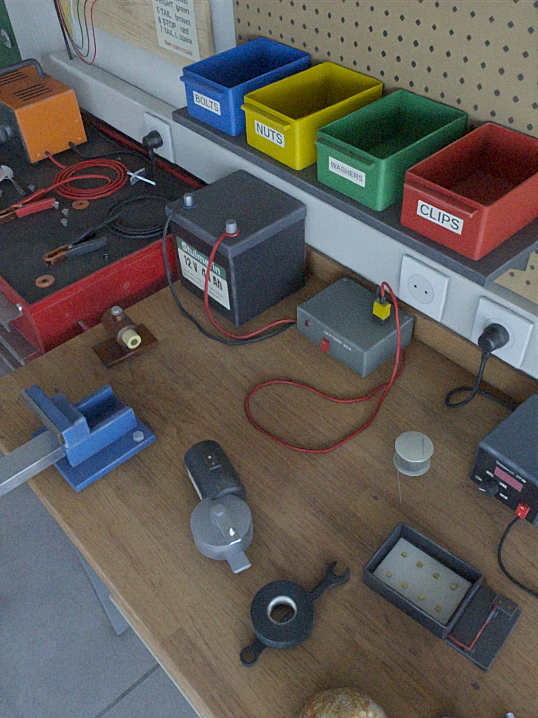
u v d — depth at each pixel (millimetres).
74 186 1459
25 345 1295
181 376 1127
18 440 1046
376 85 911
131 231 1324
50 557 1901
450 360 1126
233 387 1104
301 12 973
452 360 1126
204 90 946
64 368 1153
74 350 1183
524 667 777
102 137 1612
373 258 1095
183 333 1202
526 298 930
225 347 1172
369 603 838
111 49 1484
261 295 1198
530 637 800
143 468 998
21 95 1477
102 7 1390
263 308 1222
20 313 1217
